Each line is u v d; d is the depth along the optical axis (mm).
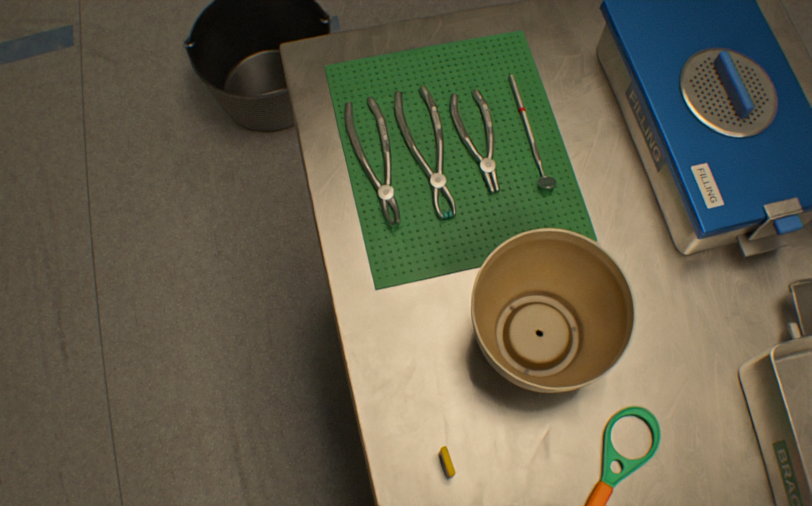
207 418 1674
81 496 1604
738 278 870
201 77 1721
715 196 804
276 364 1720
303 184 1878
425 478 787
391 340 839
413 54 966
